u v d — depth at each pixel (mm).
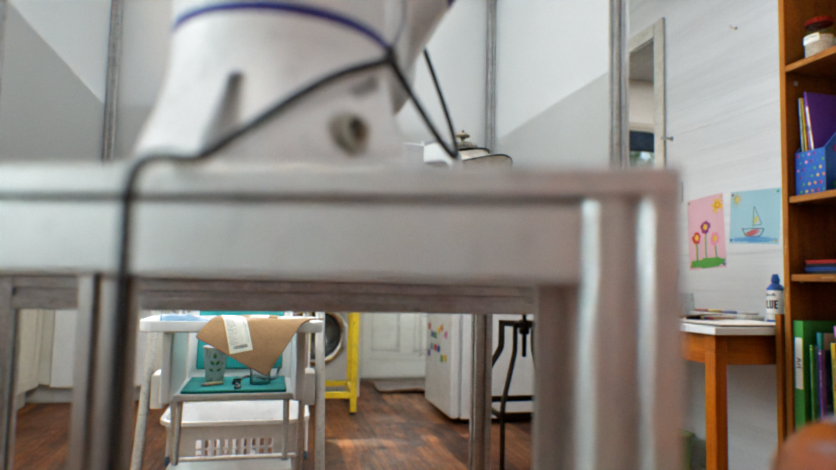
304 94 350
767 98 2157
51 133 1000
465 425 3460
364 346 5017
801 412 1648
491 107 1546
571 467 504
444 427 3400
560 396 516
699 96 2505
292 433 2395
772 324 1760
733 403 2253
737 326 1717
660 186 259
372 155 372
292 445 2405
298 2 370
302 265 278
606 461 253
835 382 1586
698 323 1780
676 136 2639
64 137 1064
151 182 287
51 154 1004
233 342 1508
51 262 293
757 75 2206
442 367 3646
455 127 1534
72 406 560
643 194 260
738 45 2304
